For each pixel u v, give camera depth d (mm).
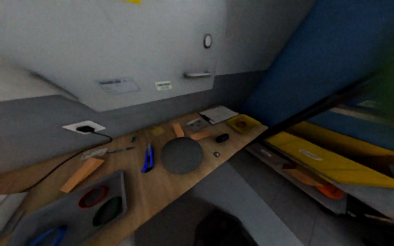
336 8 445
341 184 561
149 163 344
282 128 643
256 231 261
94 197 261
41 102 235
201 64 252
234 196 326
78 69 142
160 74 214
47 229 212
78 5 105
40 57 117
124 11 123
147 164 341
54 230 211
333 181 575
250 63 591
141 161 355
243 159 1134
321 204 786
